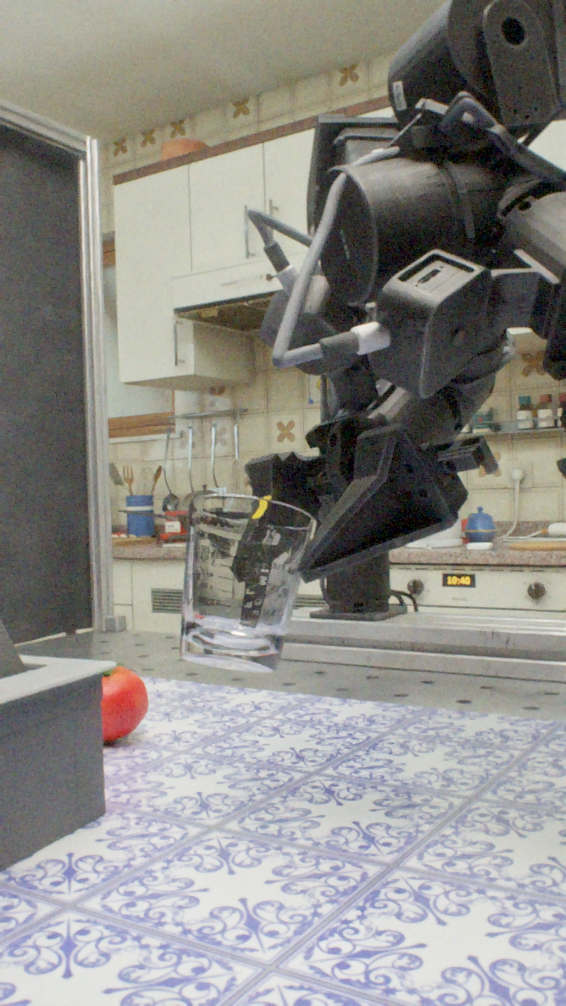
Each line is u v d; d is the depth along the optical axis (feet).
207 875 1.218
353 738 1.875
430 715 2.043
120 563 9.508
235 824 1.405
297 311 1.196
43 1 8.473
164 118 11.278
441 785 1.558
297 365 1.668
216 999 0.913
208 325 10.015
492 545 7.437
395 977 0.944
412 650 2.624
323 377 2.612
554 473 8.902
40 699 1.324
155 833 1.377
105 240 12.446
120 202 10.383
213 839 1.346
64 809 1.370
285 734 1.923
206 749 1.828
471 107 1.262
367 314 1.592
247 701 2.240
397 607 2.839
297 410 10.508
